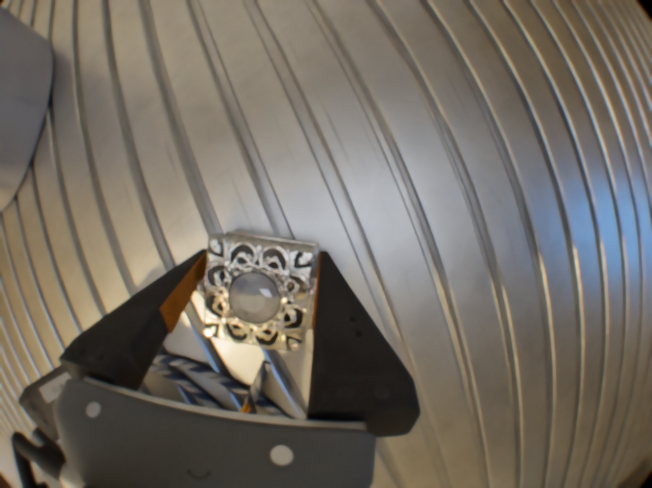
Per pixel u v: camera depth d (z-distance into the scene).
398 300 0.178
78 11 0.164
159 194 0.172
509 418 0.188
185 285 0.133
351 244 0.175
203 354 0.183
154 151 0.169
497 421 0.188
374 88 0.164
